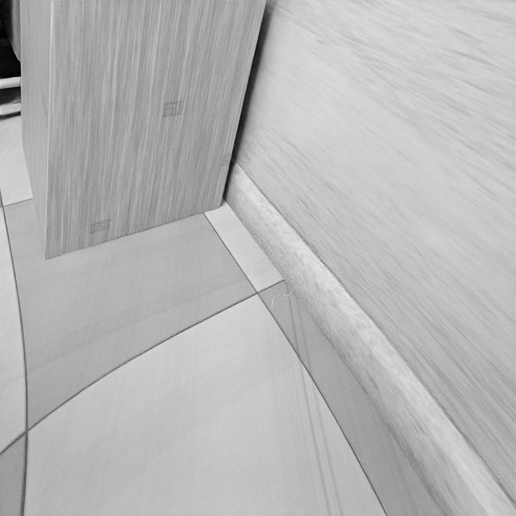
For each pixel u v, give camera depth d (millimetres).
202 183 740
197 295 634
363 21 528
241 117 766
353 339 572
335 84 574
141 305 609
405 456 536
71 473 474
